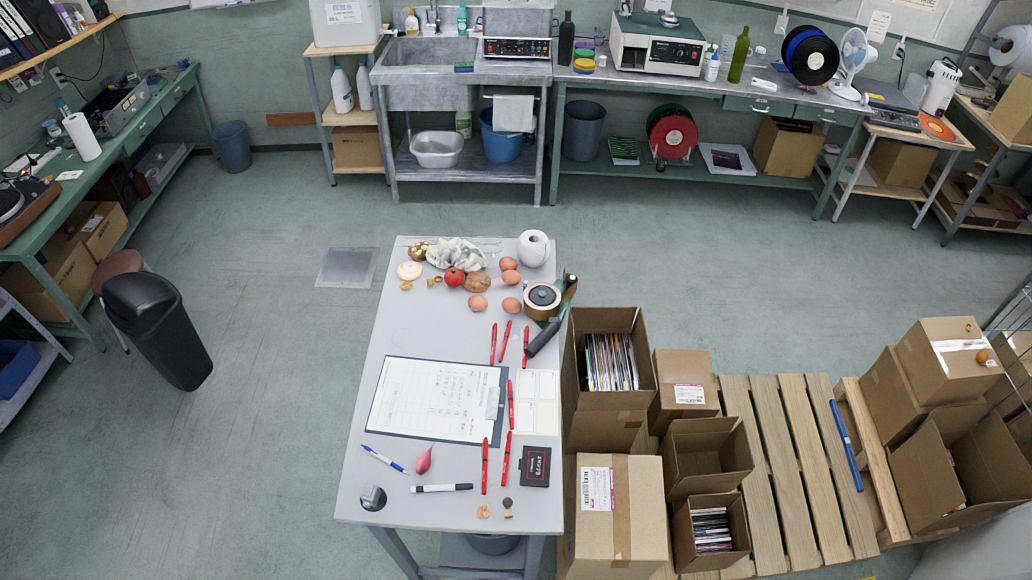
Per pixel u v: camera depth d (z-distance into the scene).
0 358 1.995
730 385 2.198
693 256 2.886
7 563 1.546
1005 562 1.220
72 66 2.450
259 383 2.215
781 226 3.108
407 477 1.133
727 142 3.419
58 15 2.125
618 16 2.542
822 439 2.126
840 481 1.877
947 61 2.805
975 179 3.135
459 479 1.138
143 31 2.690
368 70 2.818
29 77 2.164
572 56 2.647
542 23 2.436
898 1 2.562
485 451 1.173
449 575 1.596
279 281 2.639
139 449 1.915
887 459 1.938
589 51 2.603
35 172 2.056
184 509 1.769
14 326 2.126
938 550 1.629
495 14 2.401
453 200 3.129
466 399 1.275
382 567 1.724
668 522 1.787
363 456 1.159
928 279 2.857
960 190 3.159
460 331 1.420
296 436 2.057
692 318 2.584
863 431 2.018
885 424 1.959
